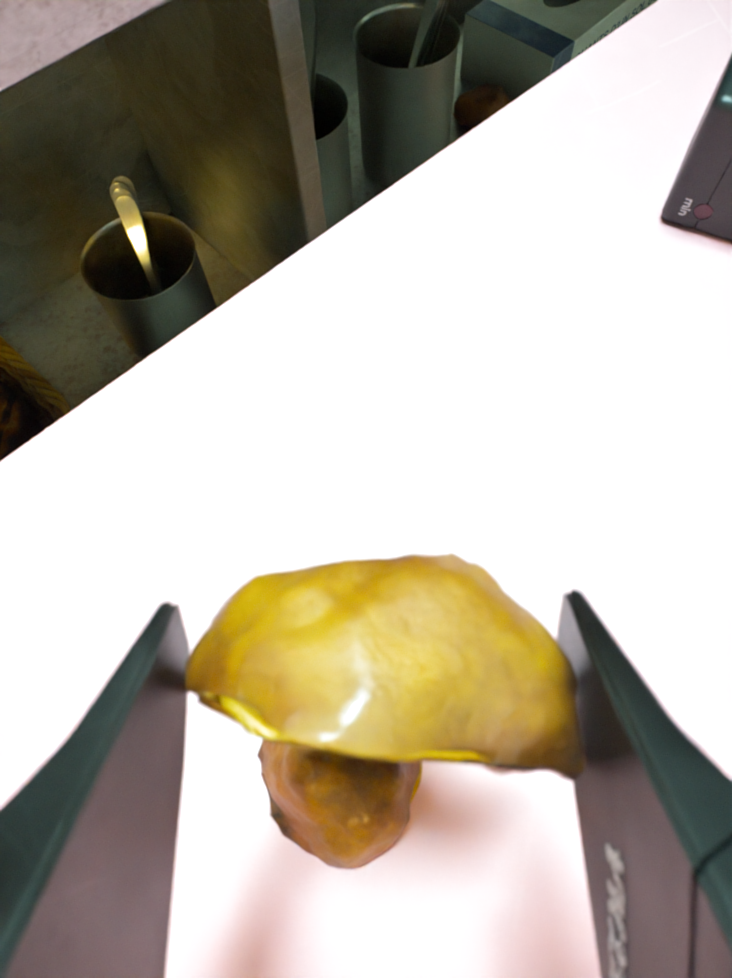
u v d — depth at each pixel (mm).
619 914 87
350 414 276
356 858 190
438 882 204
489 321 294
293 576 95
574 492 257
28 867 69
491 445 268
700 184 288
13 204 561
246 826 213
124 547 256
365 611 85
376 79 581
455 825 211
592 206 320
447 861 207
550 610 238
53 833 72
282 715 79
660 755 77
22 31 251
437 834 210
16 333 624
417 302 300
